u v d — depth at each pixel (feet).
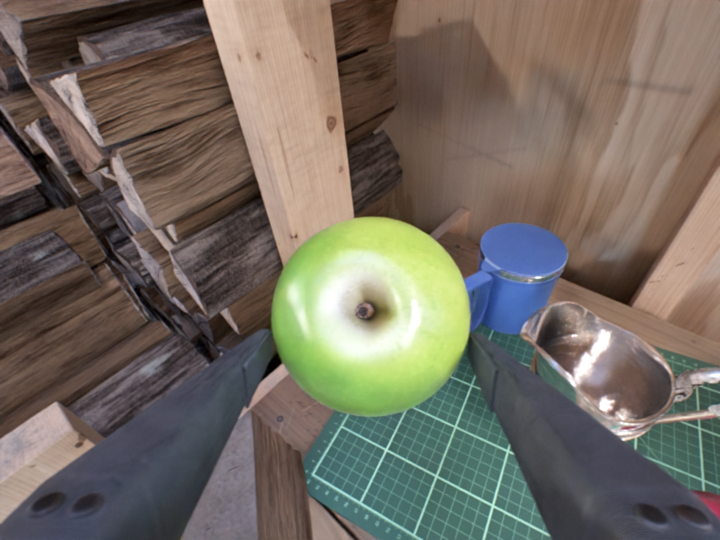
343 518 1.052
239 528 0.808
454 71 1.772
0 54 1.507
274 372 1.469
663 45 1.253
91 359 1.618
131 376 1.399
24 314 1.379
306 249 0.436
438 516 1.032
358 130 1.559
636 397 0.957
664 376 0.859
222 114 1.056
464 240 1.888
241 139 1.126
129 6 1.292
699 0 1.145
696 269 1.302
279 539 0.860
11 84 1.700
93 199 1.866
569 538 0.237
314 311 0.397
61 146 1.549
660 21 1.226
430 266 0.404
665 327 1.436
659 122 1.373
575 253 1.884
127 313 1.662
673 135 1.368
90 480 0.215
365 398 0.395
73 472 0.221
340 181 1.318
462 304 0.421
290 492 1.013
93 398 1.345
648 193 1.524
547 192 1.803
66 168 1.610
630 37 1.296
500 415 0.365
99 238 2.077
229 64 0.950
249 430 0.953
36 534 0.184
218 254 1.293
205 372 0.353
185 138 1.007
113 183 1.799
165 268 1.479
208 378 0.341
